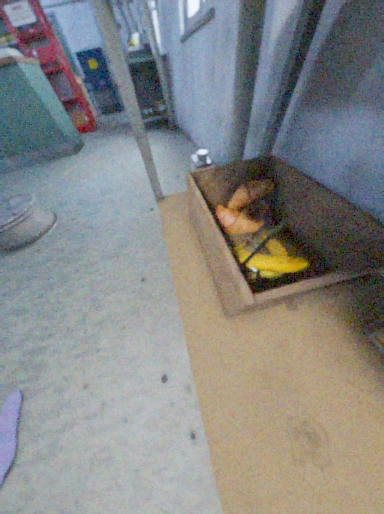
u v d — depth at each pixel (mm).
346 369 229
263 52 498
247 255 307
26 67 1337
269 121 470
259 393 225
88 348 482
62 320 550
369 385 213
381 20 237
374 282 174
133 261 690
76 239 838
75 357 468
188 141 1726
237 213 377
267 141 504
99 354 467
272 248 334
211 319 301
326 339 257
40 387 425
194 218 411
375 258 215
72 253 771
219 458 189
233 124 571
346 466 170
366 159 327
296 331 271
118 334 500
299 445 187
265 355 254
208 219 249
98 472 314
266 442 193
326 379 225
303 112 434
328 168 413
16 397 408
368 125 306
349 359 236
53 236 882
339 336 257
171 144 1727
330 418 199
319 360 241
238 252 334
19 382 437
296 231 358
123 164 1497
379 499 150
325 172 424
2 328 554
